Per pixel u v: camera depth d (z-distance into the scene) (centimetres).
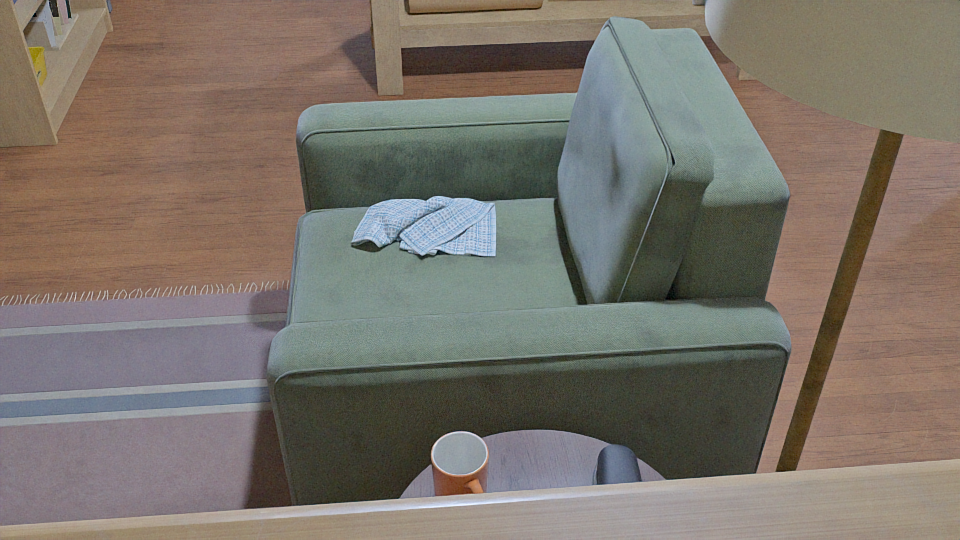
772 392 155.3
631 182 152.6
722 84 169.2
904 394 219.6
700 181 145.3
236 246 263.3
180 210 276.6
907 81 68.4
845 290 101.0
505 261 189.7
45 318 239.7
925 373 224.8
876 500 7.0
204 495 197.3
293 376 144.4
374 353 145.5
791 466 119.2
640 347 147.7
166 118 317.3
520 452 142.7
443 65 346.1
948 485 7.1
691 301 154.6
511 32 321.8
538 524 6.8
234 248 262.6
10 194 283.1
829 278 252.0
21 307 243.0
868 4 67.8
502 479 138.8
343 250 192.6
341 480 158.6
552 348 146.9
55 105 305.6
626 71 167.0
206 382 222.4
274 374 145.5
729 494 7.0
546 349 146.8
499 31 321.2
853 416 214.4
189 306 243.2
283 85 334.7
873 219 95.1
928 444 208.0
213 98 327.7
